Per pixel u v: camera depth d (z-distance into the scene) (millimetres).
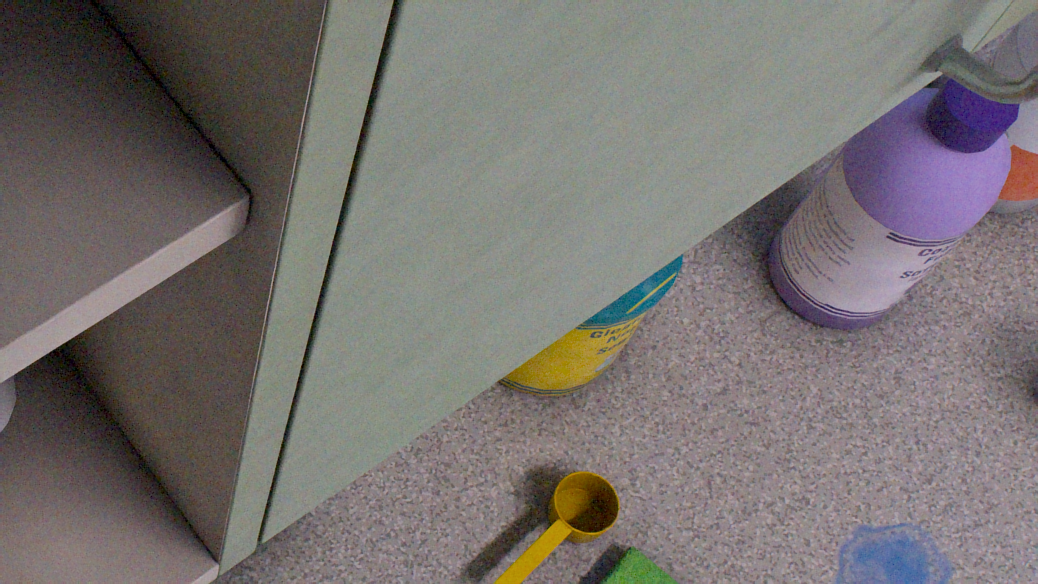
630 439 1300
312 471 618
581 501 1276
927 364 1327
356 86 355
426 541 1264
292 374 499
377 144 390
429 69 373
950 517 1271
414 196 437
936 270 1365
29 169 406
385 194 422
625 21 429
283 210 391
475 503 1277
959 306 1350
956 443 1298
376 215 430
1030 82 677
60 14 426
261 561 1257
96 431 673
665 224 654
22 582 645
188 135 410
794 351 1333
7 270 394
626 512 1274
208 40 376
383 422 626
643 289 1182
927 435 1301
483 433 1303
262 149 383
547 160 485
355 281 464
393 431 649
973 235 1379
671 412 1310
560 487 1265
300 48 336
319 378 521
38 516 657
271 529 654
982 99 1124
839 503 1276
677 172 597
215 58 378
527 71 414
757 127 619
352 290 469
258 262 426
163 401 588
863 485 1283
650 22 443
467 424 1306
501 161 459
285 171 378
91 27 424
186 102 409
